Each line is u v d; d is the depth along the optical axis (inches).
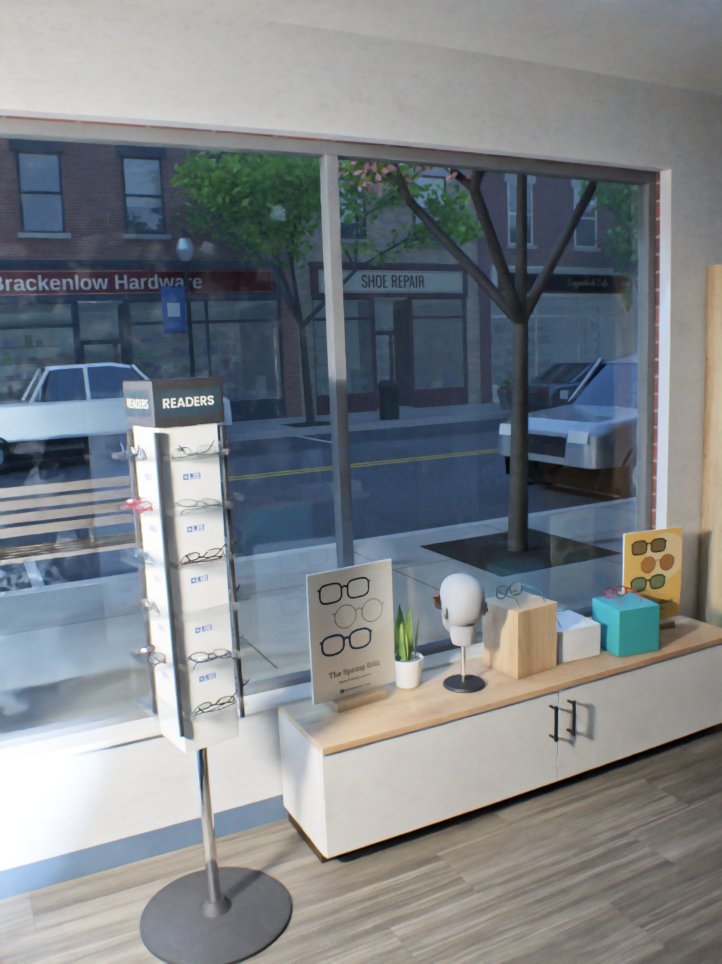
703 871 99.78
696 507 146.48
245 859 106.78
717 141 137.42
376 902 97.20
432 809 108.88
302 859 106.40
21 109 89.17
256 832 113.01
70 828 102.44
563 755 118.51
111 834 105.01
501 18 102.21
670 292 136.78
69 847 102.69
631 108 127.99
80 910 97.13
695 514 146.60
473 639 114.36
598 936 89.49
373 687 114.30
